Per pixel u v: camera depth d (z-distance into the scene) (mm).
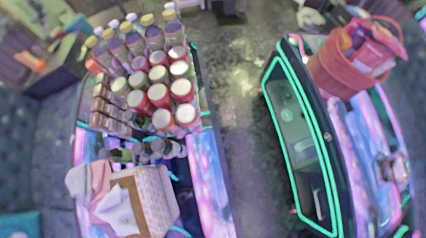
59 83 658
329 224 424
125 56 391
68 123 610
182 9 1634
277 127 882
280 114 901
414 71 582
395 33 661
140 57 396
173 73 365
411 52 563
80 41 702
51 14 1435
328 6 1391
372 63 351
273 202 853
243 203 858
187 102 381
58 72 577
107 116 400
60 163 538
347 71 437
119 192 240
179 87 352
